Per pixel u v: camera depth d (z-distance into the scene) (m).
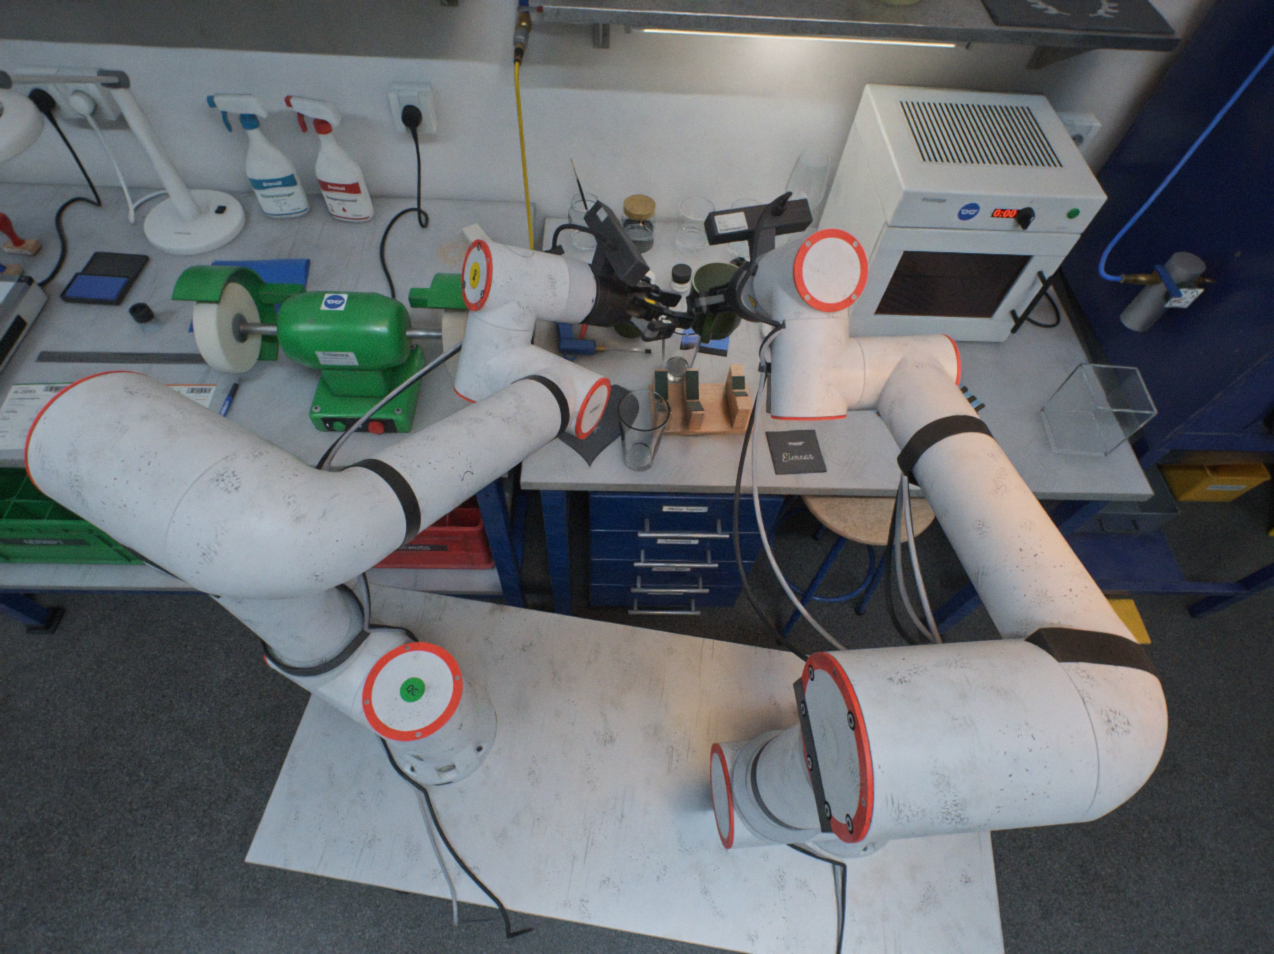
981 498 0.562
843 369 0.690
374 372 1.142
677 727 1.002
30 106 0.965
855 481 1.264
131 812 1.674
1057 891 1.680
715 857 0.914
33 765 1.719
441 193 1.582
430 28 1.286
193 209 1.448
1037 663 0.427
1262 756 1.880
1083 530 1.977
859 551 2.161
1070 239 1.241
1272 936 1.651
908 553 2.165
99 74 1.216
